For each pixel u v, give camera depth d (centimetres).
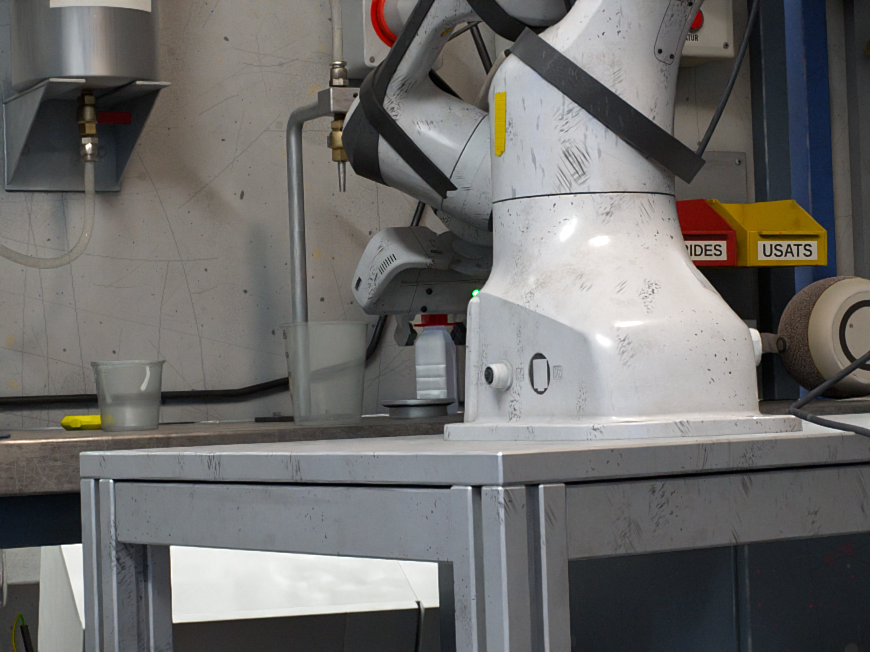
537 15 181.6
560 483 106.6
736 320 126.0
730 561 192.5
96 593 136.0
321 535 116.7
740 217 260.0
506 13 182.8
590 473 107.7
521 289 129.9
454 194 194.8
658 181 132.0
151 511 130.8
